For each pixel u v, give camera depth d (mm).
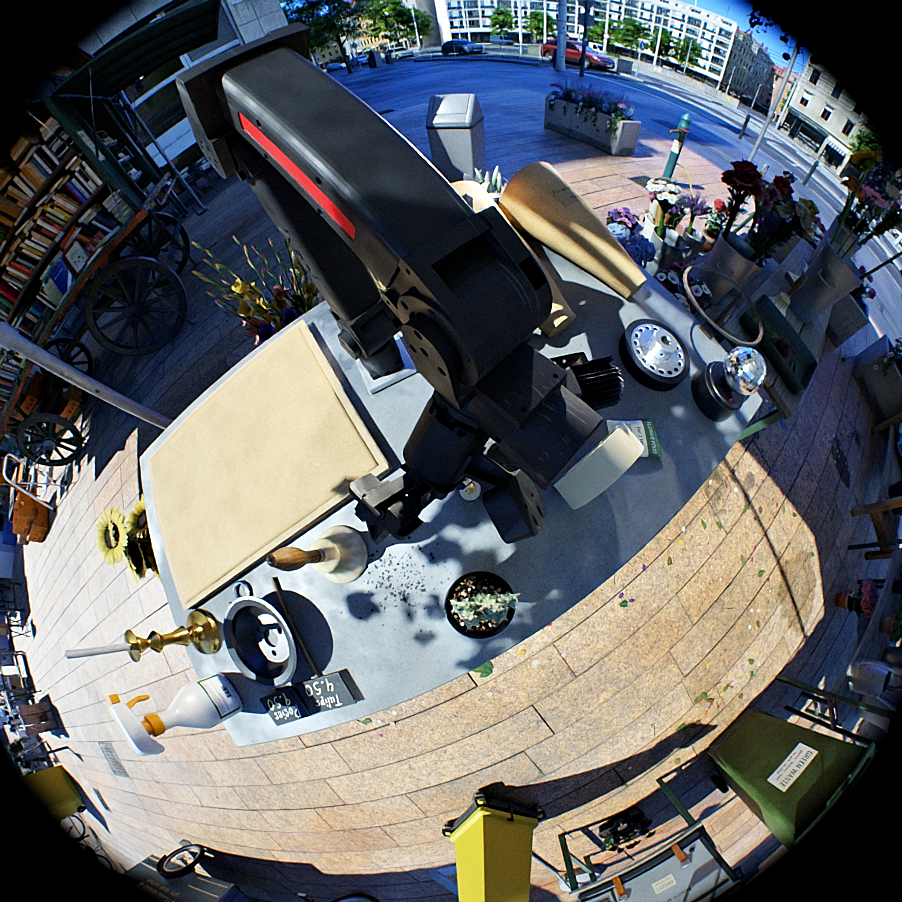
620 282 427
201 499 432
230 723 315
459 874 384
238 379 496
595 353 436
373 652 347
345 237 137
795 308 471
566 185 406
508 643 331
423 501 327
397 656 342
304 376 472
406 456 247
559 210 414
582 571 347
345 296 286
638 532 349
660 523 346
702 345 415
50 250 641
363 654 347
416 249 112
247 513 412
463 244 118
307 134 88
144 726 158
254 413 465
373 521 196
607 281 449
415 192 111
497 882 295
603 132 1974
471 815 677
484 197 403
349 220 118
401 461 424
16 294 581
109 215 895
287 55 65
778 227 389
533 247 526
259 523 405
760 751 366
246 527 406
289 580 391
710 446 363
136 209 958
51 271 730
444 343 136
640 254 756
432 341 134
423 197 112
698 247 1010
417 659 338
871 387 828
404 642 348
